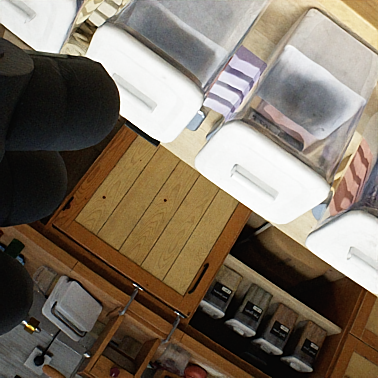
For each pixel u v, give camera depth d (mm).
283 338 2432
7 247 2260
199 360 2172
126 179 2326
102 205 2237
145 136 1169
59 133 81
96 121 85
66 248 2120
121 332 2396
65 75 82
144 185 2348
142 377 2616
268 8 694
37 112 77
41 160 94
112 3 922
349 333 2458
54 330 2539
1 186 88
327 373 2347
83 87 83
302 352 2489
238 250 2949
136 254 2214
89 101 83
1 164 89
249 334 2395
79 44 1044
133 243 2227
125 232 2232
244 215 2478
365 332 2481
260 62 892
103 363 2000
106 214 2229
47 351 2499
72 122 81
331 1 560
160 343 2165
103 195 2256
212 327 2867
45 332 2530
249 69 890
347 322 2496
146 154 2409
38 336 2510
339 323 2551
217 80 947
